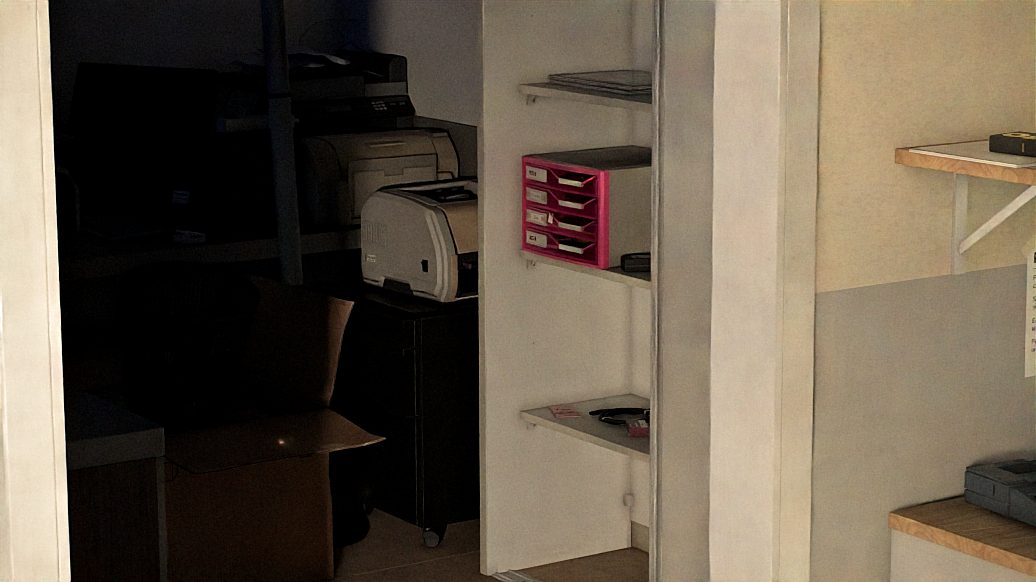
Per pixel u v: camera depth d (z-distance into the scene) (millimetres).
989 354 3730
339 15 7025
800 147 3443
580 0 5776
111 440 4198
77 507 4181
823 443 3568
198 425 5582
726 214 3531
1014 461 3696
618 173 5498
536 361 5863
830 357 3550
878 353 3602
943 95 3596
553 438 5925
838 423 3578
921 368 3655
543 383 5884
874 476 3634
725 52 3494
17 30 2773
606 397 5987
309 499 5781
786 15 3393
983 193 3672
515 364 5830
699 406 5150
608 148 5844
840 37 3469
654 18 5118
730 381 3564
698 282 5108
